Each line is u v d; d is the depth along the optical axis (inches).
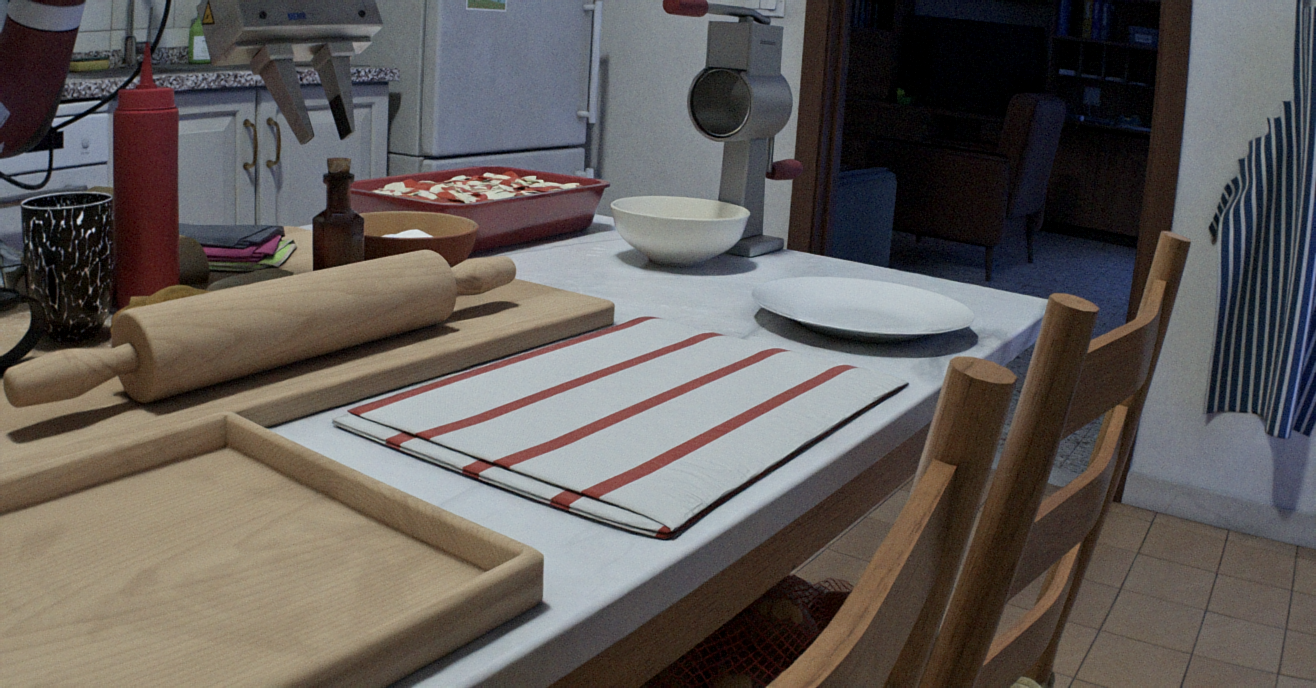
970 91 272.66
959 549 16.35
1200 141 87.05
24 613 14.50
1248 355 87.18
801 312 37.21
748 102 48.90
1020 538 22.17
